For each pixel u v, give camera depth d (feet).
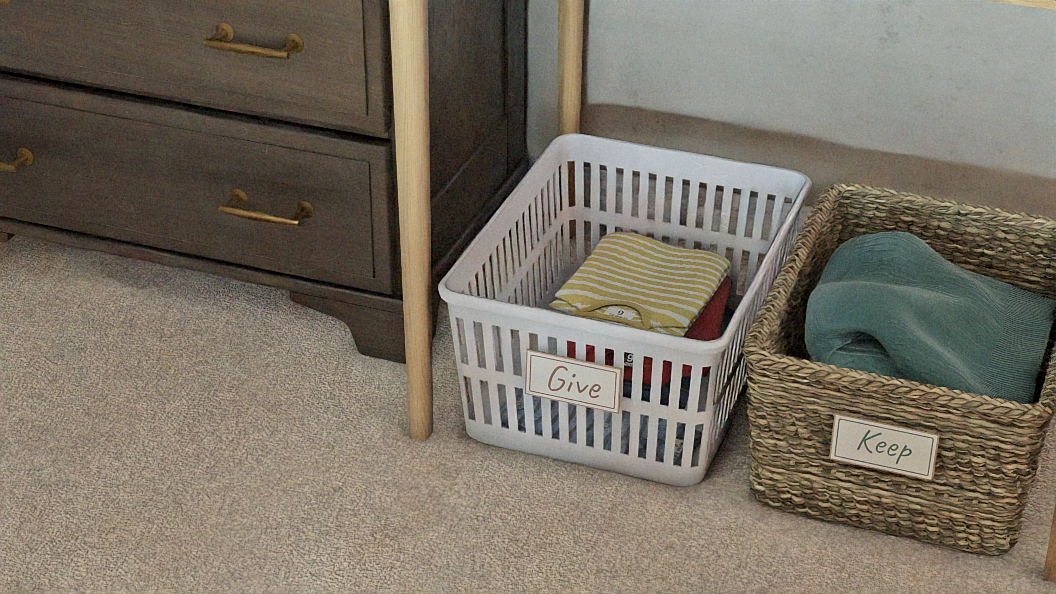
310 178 7.834
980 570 7.054
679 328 7.768
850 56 8.381
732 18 8.488
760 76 8.578
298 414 7.871
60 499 7.386
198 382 8.063
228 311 8.536
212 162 7.970
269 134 7.812
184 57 7.758
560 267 8.582
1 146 8.330
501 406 7.914
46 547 7.141
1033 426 6.718
